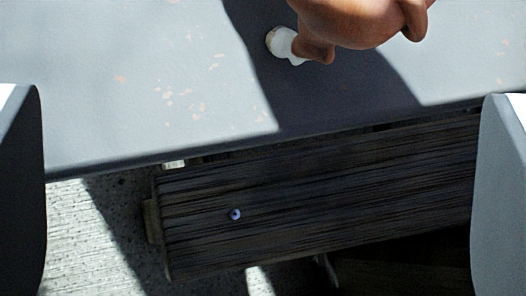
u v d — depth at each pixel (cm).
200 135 32.8
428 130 65.3
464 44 35.2
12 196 10.6
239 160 62.4
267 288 91.0
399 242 80.8
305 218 62.8
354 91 34.1
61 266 87.3
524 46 35.6
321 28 28.8
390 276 76.3
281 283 91.3
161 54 32.8
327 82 33.9
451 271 65.5
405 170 64.6
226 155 64.1
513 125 10.8
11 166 10.5
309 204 63.0
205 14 33.3
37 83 31.8
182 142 32.6
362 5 27.5
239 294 90.3
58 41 32.1
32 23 32.0
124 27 32.6
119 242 88.6
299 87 33.7
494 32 35.5
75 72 32.1
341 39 28.6
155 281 88.9
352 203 63.6
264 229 62.2
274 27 33.7
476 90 35.0
